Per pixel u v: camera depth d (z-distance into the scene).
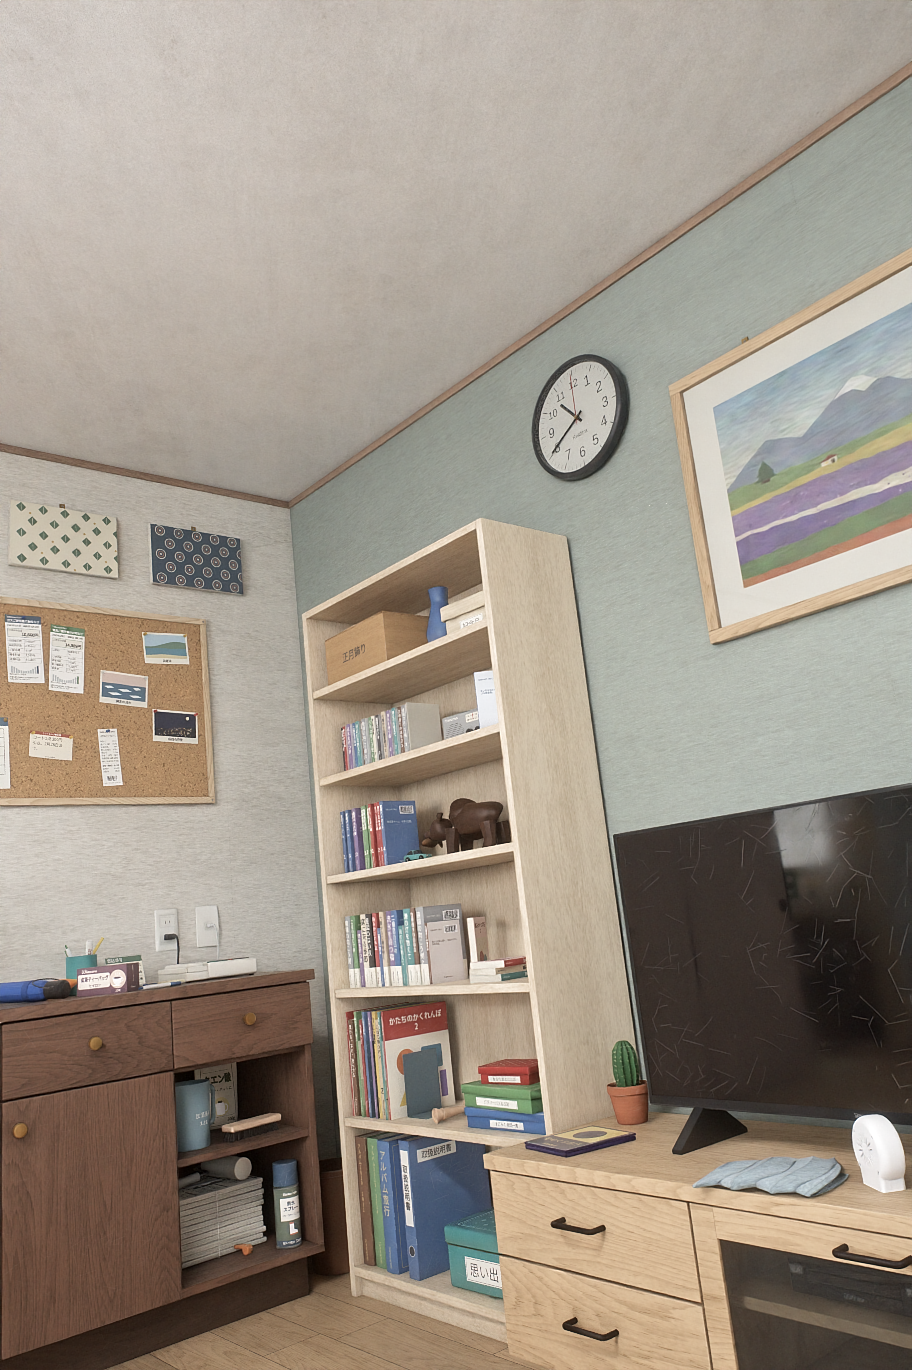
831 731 2.075
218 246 2.348
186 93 1.925
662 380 2.466
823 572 2.099
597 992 2.344
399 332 2.759
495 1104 2.362
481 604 2.553
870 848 1.716
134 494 3.368
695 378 2.362
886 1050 1.675
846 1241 1.473
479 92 1.994
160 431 3.147
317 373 2.916
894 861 1.684
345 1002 2.821
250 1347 2.390
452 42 1.875
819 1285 1.591
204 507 3.524
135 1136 2.463
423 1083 2.694
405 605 3.016
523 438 2.824
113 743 3.110
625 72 1.984
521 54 1.917
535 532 2.584
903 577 1.958
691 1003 1.965
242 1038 2.687
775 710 2.175
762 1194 1.575
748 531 2.241
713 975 1.932
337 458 3.447
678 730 2.362
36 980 2.590
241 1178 2.789
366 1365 2.221
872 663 2.019
